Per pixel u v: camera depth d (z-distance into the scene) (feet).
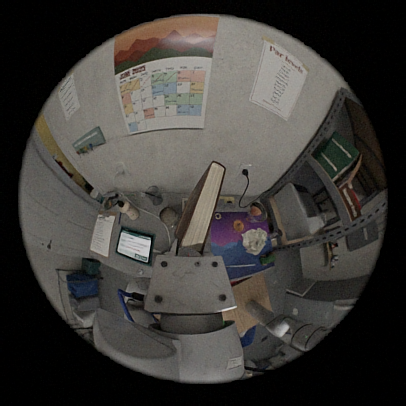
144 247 1.219
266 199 1.976
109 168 1.163
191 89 0.460
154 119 0.681
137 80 0.253
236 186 1.854
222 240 1.474
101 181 1.412
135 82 0.263
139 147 0.982
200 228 0.388
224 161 1.309
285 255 3.699
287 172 1.380
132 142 0.888
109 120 0.504
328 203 2.195
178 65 0.227
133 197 1.715
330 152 0.396
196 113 0.687
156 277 0.177
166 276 0.188
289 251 3.820
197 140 1.011
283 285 2.620
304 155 0.841
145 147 1.004
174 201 1.785
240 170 1.437
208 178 0.487
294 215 1.240
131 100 0.414
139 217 1.510
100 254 0.905
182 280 0.186
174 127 0.806
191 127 0.826
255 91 0.421
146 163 1.250
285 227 1.434
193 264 0.242
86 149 0.582
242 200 1.968
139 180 1.580
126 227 1.326
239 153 1.166
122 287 2.076
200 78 0.365
